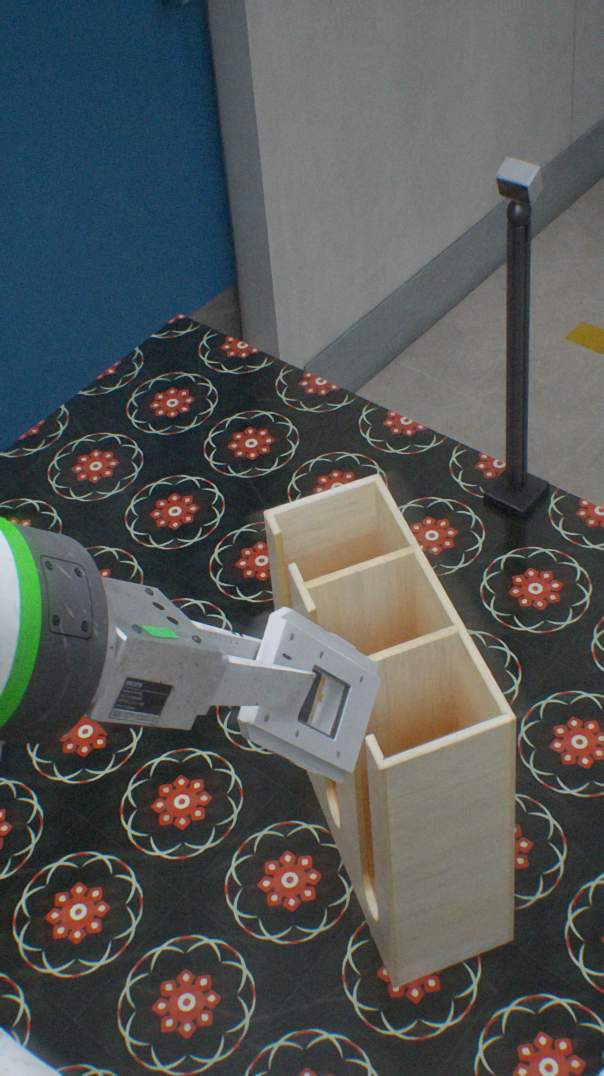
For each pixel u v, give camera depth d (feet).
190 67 8.870
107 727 2.681
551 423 10.245
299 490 5.817
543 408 10.378
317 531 4.496
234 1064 4.041
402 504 5.693
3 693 2.288
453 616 4.006
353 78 9.533
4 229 8.150
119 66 8.420
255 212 9.344
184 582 5.491
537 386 10.573
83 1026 4.173
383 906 4.020
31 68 7.930
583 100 11.982
